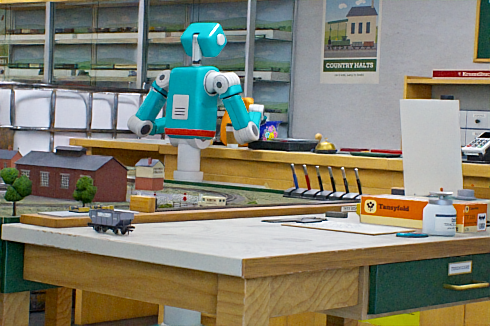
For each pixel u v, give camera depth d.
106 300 5.808
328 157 4.612
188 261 1.889
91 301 5.738
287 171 4.798
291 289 1.954
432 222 2.303
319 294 2.009
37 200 2.778
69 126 6.093
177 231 2.187
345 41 6.955
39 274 2.218
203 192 3.289
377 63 6.806
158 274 2.010
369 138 6.846
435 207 2.304
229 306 1.878
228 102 4.708
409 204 2.455
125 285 2.064
